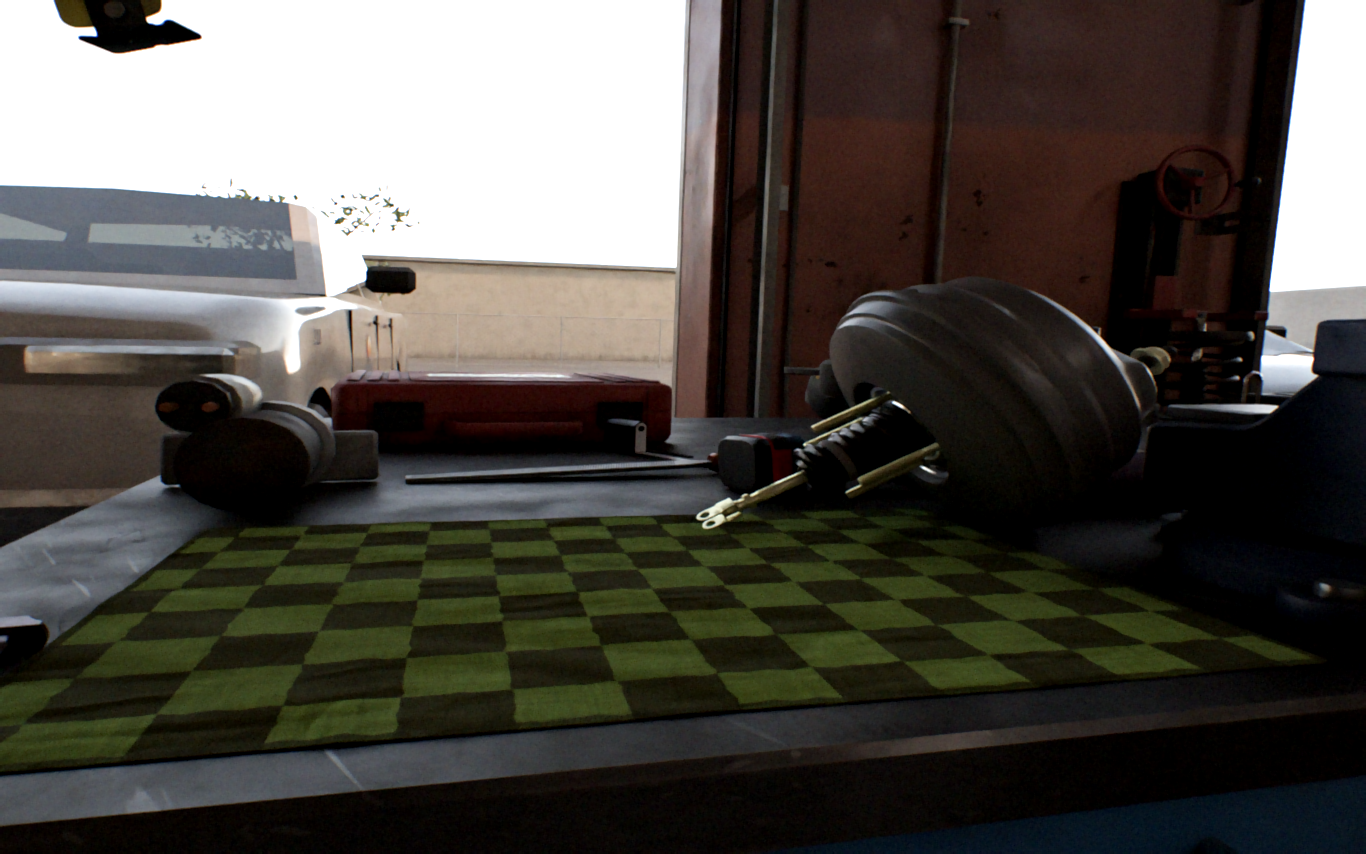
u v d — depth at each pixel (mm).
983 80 1711
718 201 1616
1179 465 497
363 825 214
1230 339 1618
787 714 267
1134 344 1814
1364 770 293
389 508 573
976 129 1721
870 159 1676
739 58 1591
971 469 491
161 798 211
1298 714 282
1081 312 1832
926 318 480
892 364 497
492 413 906
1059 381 452
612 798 229
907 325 482
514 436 917
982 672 303
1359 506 397
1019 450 456
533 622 346
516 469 714
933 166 1709
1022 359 451
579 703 270
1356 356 380
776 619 357
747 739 249
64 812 204
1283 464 434
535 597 380
